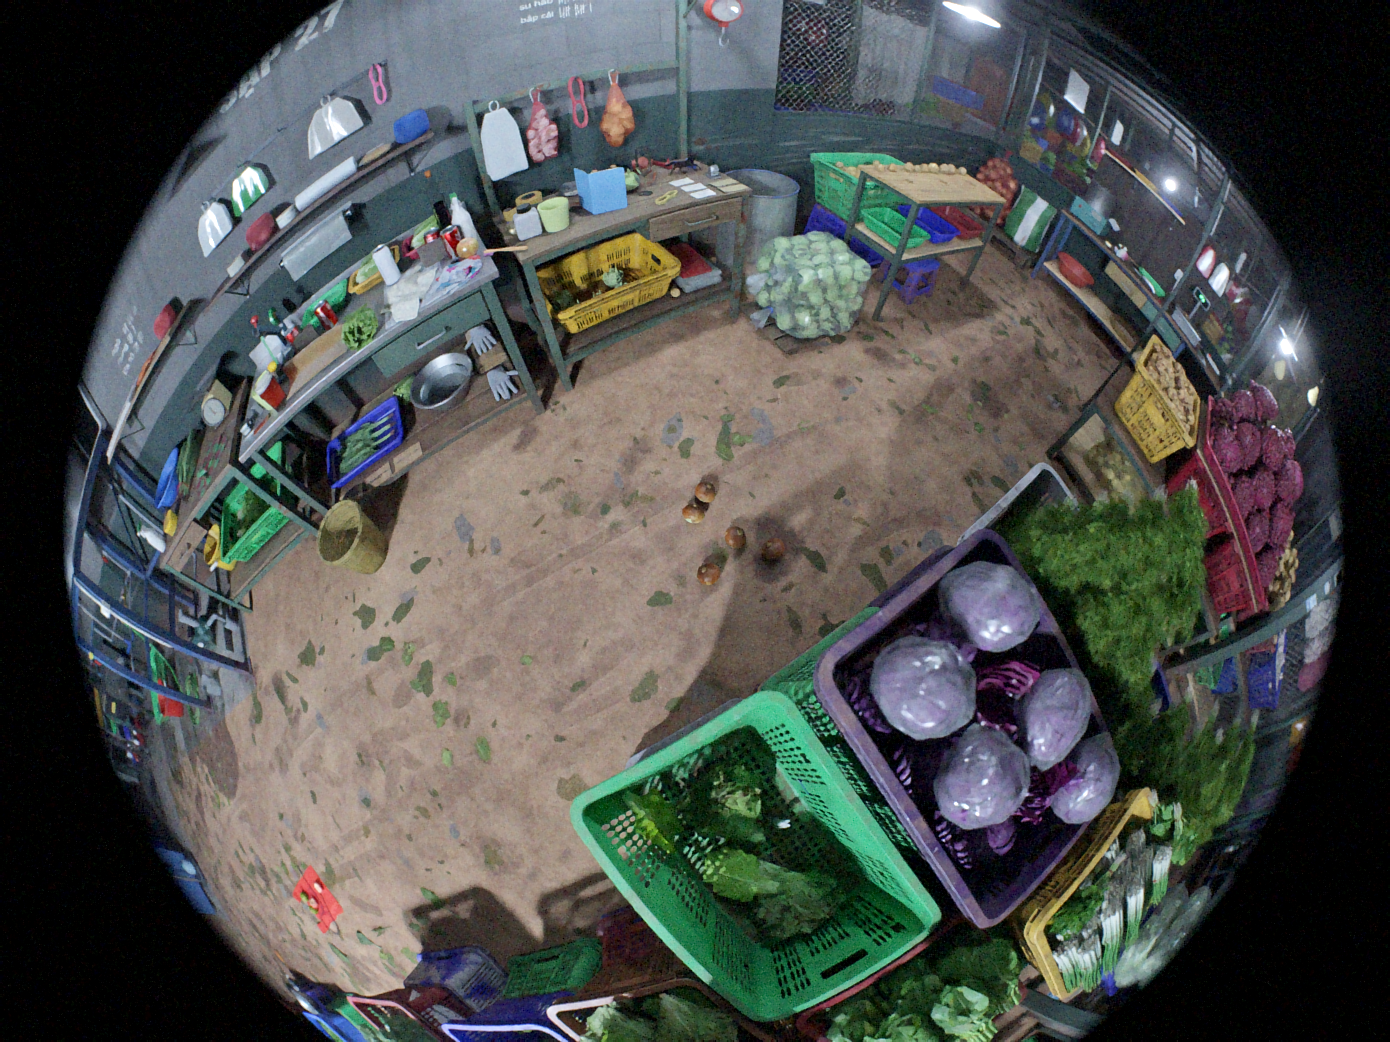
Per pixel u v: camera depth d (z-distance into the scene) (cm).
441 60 61.0
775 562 159.4
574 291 188.5
